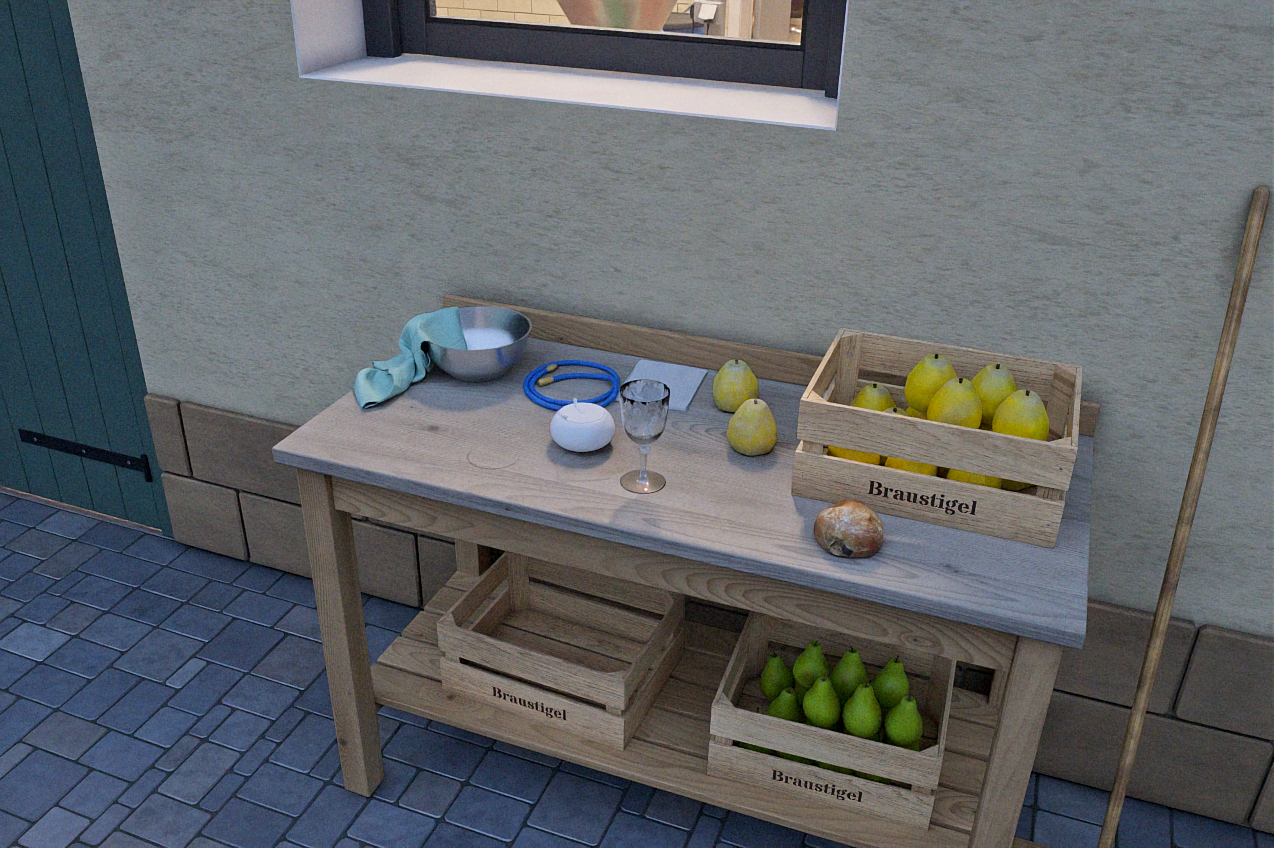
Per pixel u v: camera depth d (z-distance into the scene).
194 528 2.966
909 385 1.761
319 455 1.839
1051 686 1.545
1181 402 1.891
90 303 2.774
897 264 1.968
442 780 2.292
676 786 2.000
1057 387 1.808
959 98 1.807
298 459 1.847
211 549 2.977
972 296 1.944
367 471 1.802
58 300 2.813
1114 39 1.687
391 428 1.926
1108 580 2.086
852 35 1.825
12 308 2.891
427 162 2.226
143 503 3.044
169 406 2.789
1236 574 1.989
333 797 2.247
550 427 1.862
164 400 2.791
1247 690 2.059
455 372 2.044
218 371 2.699
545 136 2.107
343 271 2.425
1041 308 1.909
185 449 2.846
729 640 2.366
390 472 1.794
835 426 1.670
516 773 2.313
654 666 2.169
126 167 2.521
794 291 2.062
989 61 1.766
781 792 1.984
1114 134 1.746
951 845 1.888
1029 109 1.776
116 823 2.174
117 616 2.749
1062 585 1.549
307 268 2.458
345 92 2.224
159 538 3.056
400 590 2.777
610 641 2.335
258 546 2.904
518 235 2.224
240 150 2.382
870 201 1.936
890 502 1.693
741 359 2.121
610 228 2.143
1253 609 2.006
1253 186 1.705
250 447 2.749
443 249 2.304
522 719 2.145
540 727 2.126
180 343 2.705
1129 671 2.133
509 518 1.794
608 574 1.770
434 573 2.705
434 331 2.116
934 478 1.650
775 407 2.019
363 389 2.014
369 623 2.747
